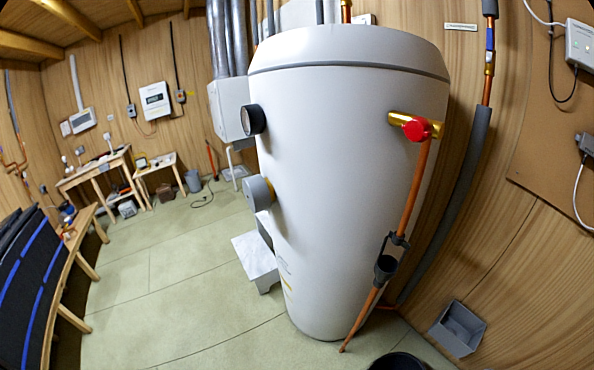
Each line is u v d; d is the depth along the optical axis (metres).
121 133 1.812
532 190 0.285
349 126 0.286
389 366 0.687
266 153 0.423
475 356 0.496
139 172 1.833
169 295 1.136
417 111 0.265
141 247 1.533
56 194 1.159
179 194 2.384
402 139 0.290
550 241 0.242
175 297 1.128
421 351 0.750
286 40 0.263
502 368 0.338
